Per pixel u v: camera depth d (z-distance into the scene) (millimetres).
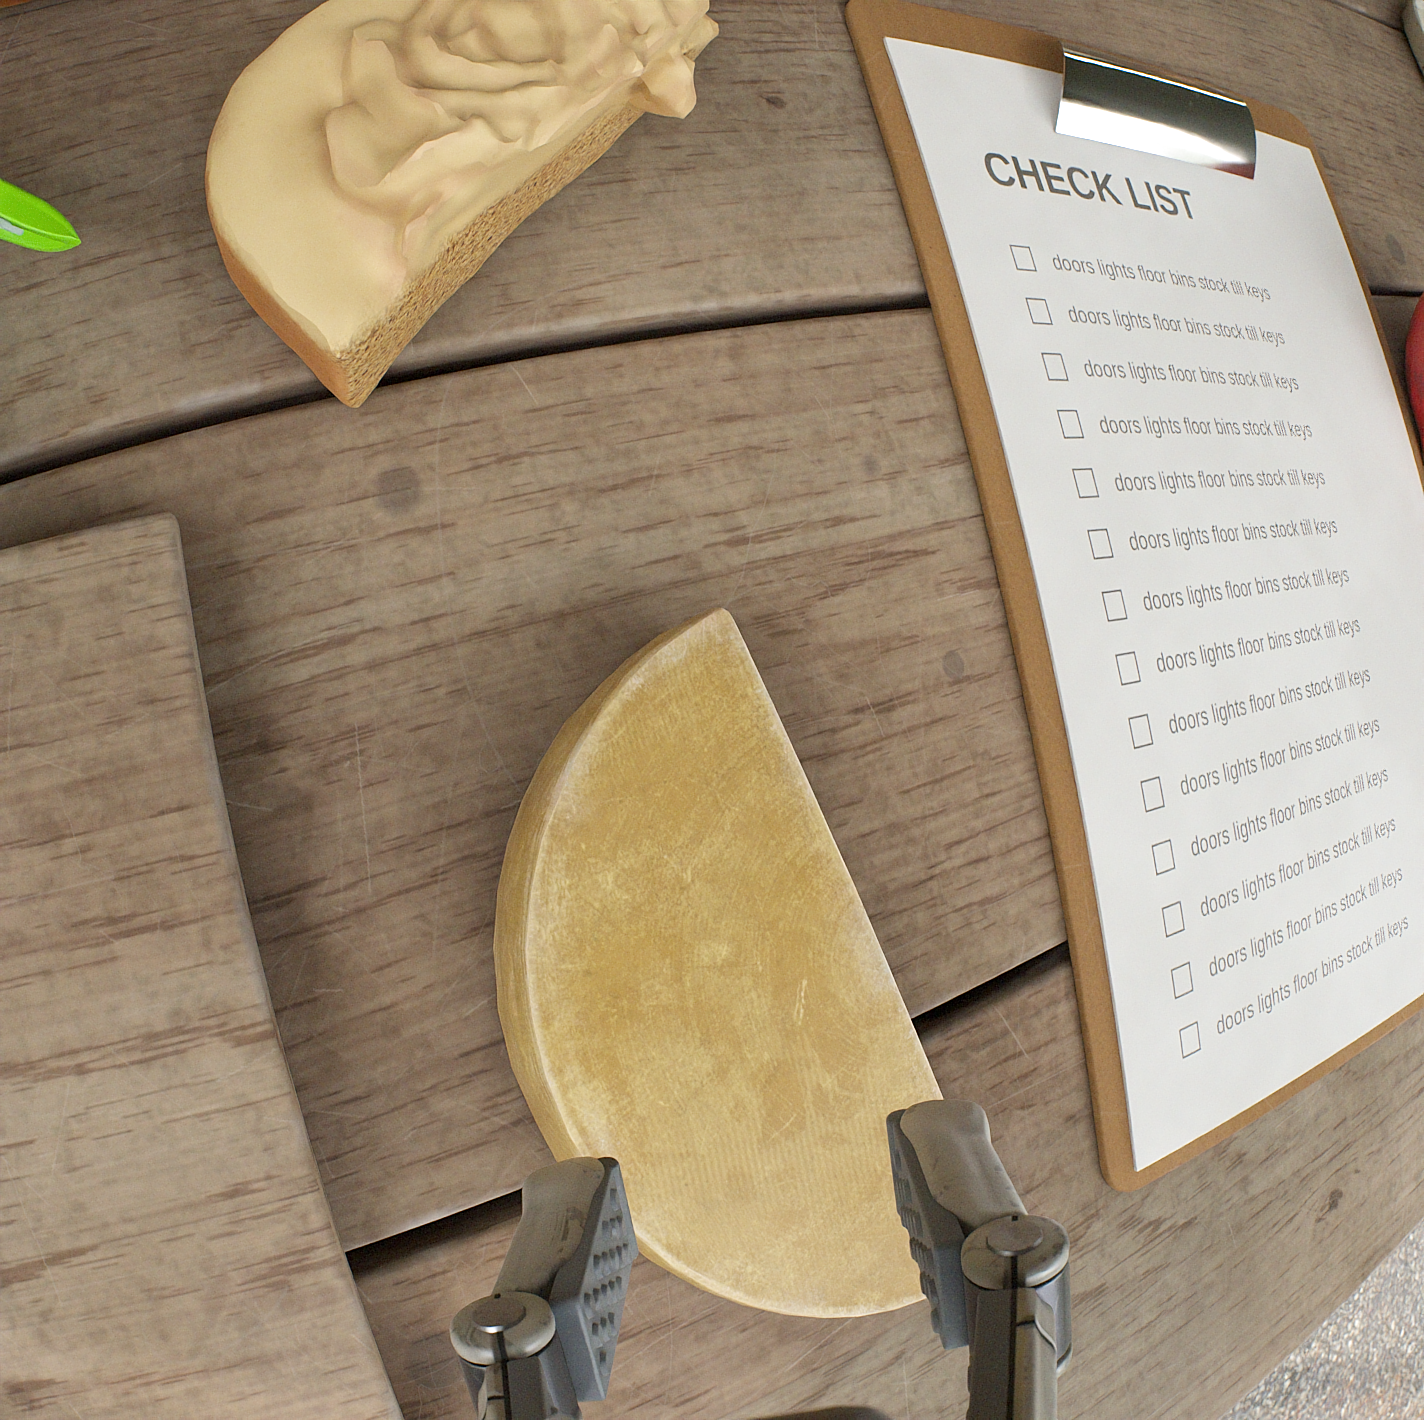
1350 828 320
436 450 230
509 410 237
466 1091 214
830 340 271
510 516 234
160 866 182
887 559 268
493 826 224
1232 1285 285
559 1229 135
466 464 232
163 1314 169
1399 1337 1537
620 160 257
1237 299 335
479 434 234
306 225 192
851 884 218
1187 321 321
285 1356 176
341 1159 203
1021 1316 102
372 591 221
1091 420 296
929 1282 123
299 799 210
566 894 200
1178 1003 281
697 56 270
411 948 215
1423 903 333
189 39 218
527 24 202
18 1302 158
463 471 232
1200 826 292
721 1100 203
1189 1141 277
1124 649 289
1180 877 286
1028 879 272
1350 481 345
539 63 194
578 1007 198
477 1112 215
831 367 270
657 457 249
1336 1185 307
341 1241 200
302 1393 176
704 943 207
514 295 241
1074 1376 259
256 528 213
